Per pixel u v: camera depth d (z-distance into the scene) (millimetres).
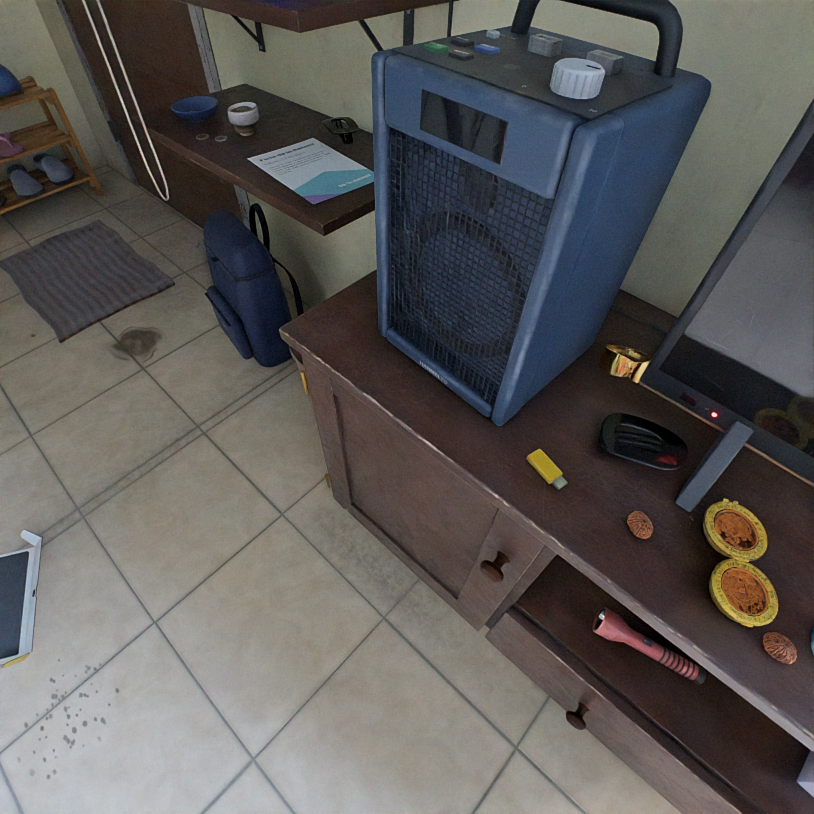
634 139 285
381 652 868
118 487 1066
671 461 445
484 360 448
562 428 491
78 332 1379
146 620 888
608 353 529
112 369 1294
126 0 1162
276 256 1438
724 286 358
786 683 342
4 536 981
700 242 582
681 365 425
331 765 756
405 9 546
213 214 1109
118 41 1325
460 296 419
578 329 462
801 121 269
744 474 460
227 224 1082
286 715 799
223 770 745
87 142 1977
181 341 1370
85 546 975
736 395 403
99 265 1587
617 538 416
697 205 559
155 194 1869
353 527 1023
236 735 778
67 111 1856
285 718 796
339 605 919
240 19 916
